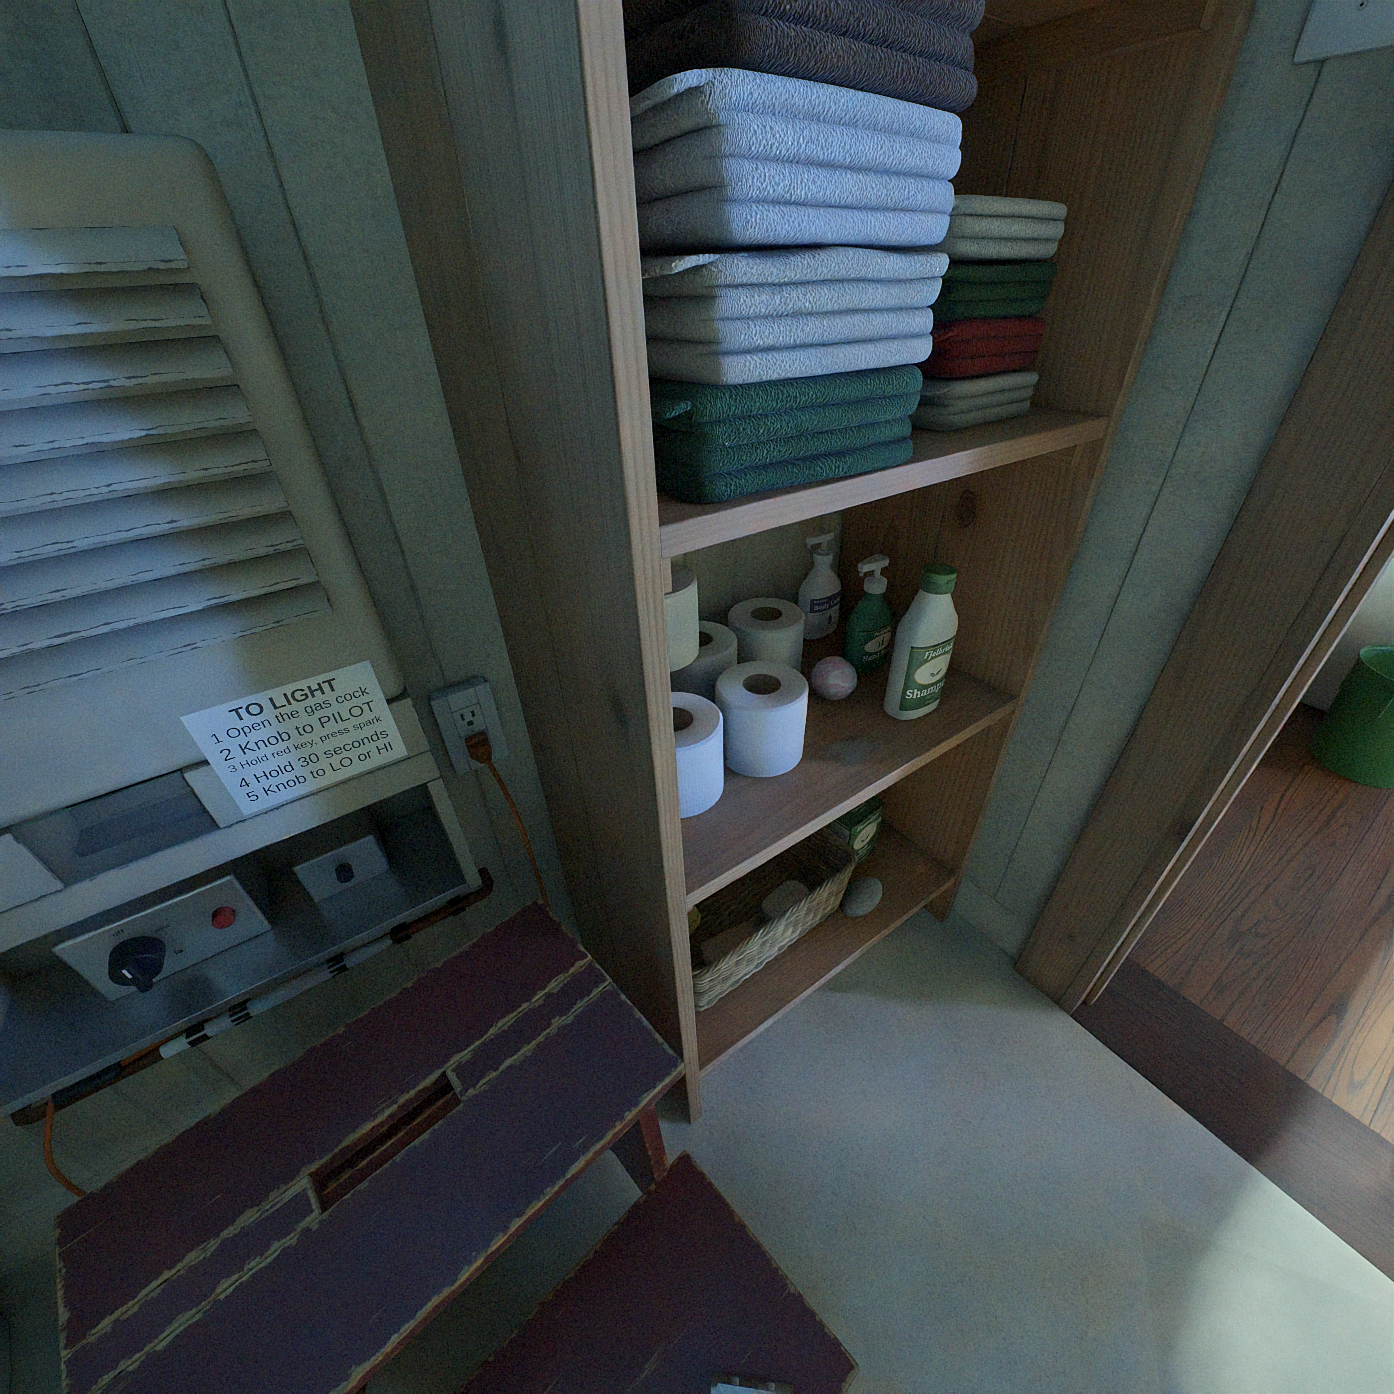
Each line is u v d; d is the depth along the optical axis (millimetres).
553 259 309
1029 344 572
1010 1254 736
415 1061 512
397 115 415
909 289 394
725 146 290
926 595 706
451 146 361
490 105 305
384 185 477
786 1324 533
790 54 283
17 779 385
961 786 966
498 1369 513
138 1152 764
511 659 731
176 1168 449
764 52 276
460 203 380
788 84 292
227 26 391
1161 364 597
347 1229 418
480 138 327
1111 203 550
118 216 301
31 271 283
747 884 1034
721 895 1018
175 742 429
